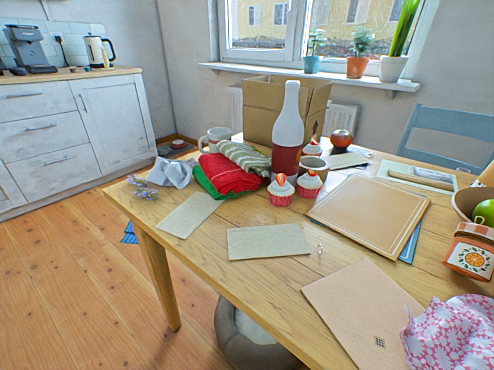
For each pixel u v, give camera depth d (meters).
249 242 0.504
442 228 0.550
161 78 2.633
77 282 1.259
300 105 0.786
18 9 1.693
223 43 2.123
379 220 0.559
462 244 0.420
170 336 1.035
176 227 0.543
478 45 1.125
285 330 0.357
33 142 1.603
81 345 1.007
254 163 0.647
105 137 1.944
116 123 1.973
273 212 0.596
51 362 0.958
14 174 1.586
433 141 1.371
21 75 1.513
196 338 1.029
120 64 2.275
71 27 1.918
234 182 0.617
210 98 2.391
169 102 2.809
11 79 1.424
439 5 1.152
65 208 1.792
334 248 0.496
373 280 0.427
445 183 0.714
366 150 0.918
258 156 0.722
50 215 1.722
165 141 2.933
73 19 1.918
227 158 0.705
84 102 1.710
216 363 0.952
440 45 1.201
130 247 1.468
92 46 1.859
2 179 1.551
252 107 0.906
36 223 1.649
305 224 0.559
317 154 0.800
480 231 0.409
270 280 0.430
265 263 0.462
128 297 1.188
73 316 1.108
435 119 1.059
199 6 2.029
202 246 0.498
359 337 0.346
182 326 1.071
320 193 0.669
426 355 0.311
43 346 1.006
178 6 2.176
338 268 0.453
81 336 1.036
